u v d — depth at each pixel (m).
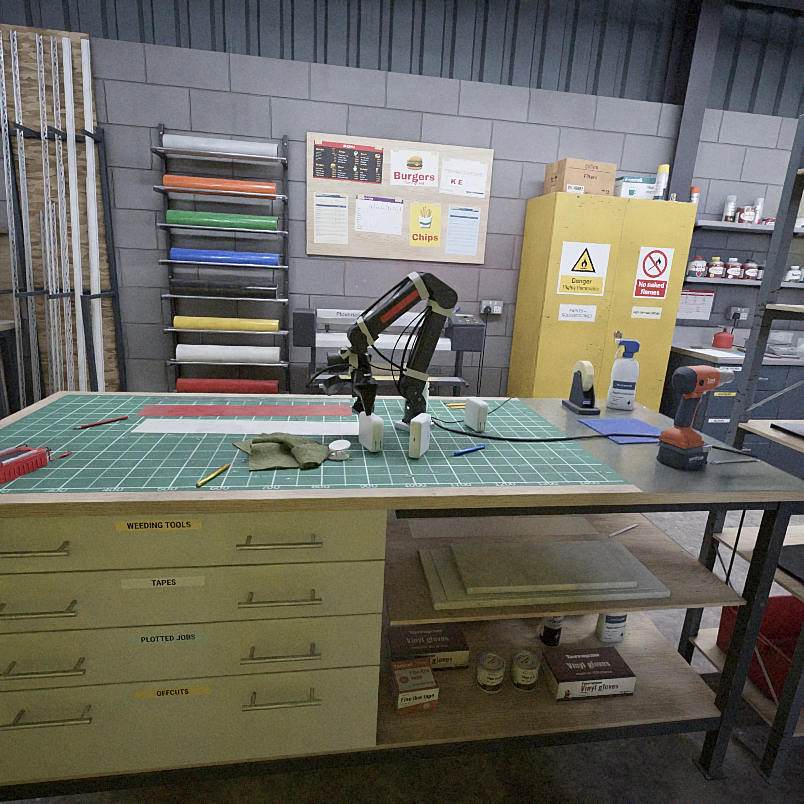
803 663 1.343
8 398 3.190
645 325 3.204
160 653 1.082
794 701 1.372
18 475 1.024
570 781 1.408
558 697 1.398
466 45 3.246
